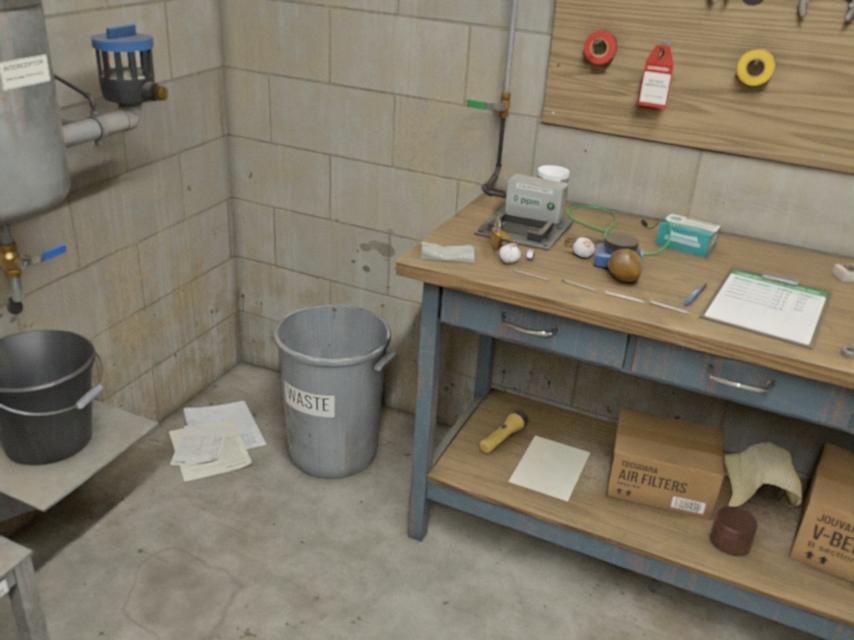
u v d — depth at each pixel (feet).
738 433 7.910
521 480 7.367
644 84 6.676
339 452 8.297
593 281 6.144
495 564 7.538
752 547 6.767
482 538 7.829
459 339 8.847
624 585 7.394
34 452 6.340
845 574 6.471
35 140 5.304
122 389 8.458
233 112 8.867
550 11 7.013
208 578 7.207
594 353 6.096
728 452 8.040
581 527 6.870
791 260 6.709
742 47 6.454
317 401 7.941
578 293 5.948
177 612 6.861
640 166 7.239
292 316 8.441
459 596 7.178
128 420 7.016
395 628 6.834
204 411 9.398
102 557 7.358
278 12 8.128
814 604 6.252
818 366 5.236
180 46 8.006
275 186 9.042
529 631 6.881
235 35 8.451
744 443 7.927
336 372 7.770
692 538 6.824
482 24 7.310
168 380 9.130
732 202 7.032
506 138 7.662
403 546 7.679
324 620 6.869
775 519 7.089
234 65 8.609
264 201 9.195
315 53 8.143
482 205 7.469
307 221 9.055
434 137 7.973
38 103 5.261
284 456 8.768
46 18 6.531
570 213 7.407
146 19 7.512
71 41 6.807
